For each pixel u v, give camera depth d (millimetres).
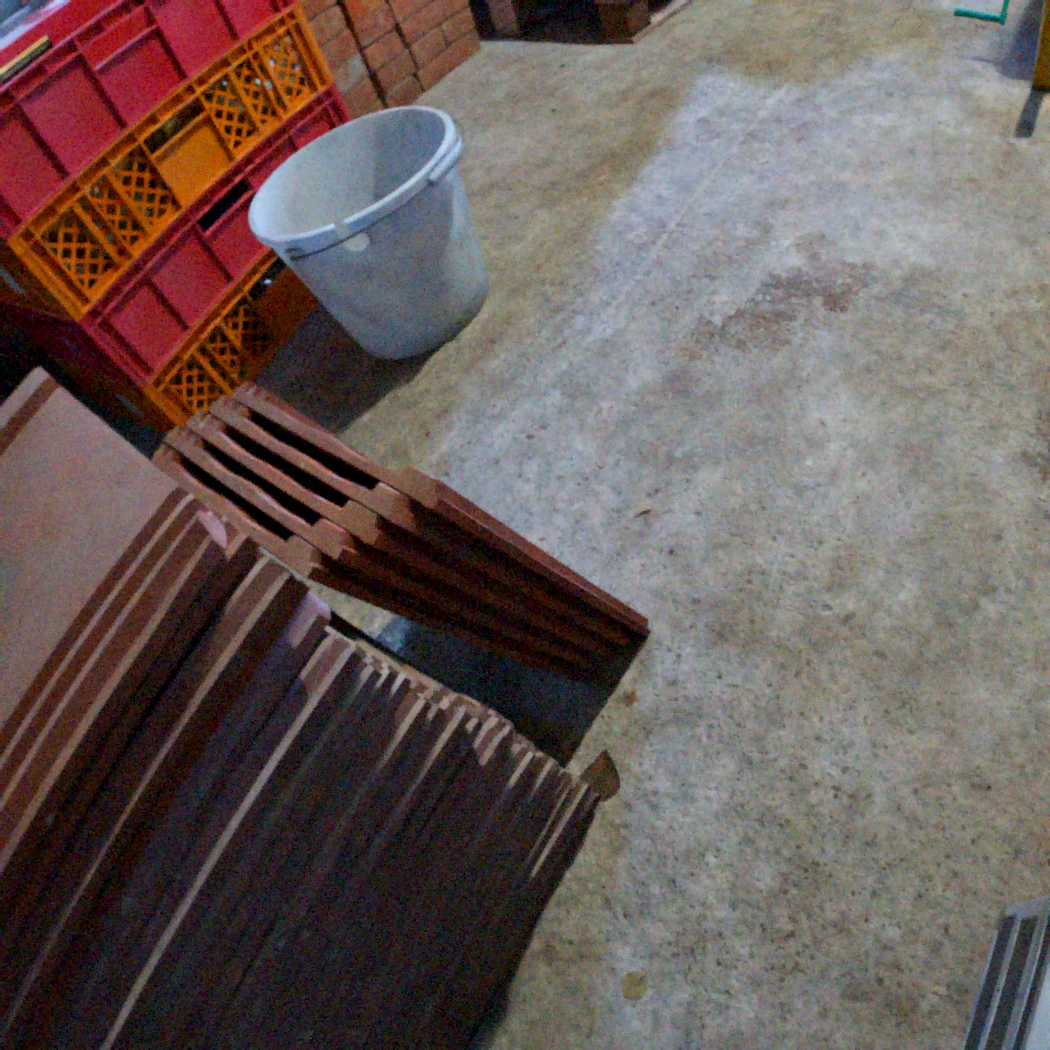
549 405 1025
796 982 665
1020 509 926
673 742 787
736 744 786
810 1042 636
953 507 928
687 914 698
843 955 678
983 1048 544
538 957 672
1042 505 928
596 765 773
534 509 938
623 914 697
